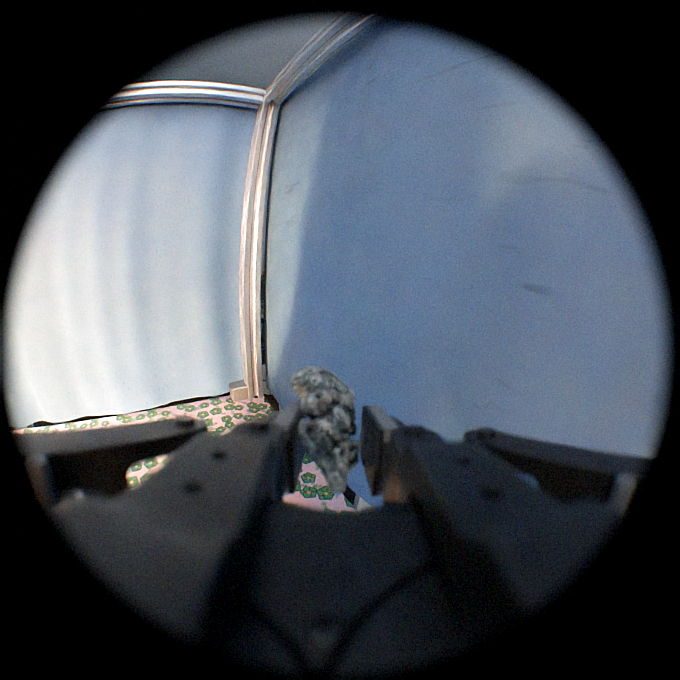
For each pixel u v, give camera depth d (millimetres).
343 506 239
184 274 336
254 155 290
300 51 147
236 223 361
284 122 277
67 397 243
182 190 282
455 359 142
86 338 252
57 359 222
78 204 175
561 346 84
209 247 342
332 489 71
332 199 221
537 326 93
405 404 184
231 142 291
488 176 96
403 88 113
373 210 177
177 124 222
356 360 225
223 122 262
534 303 93
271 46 650
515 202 88
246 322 385
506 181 88
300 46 682
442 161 117
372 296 195
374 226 179
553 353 88
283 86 219
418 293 158
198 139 255
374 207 175
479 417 128
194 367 394
